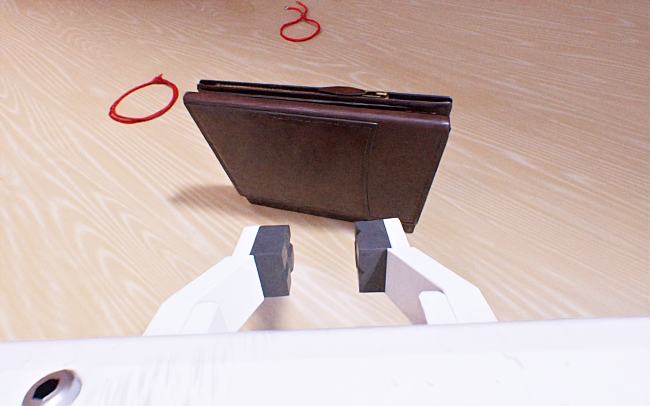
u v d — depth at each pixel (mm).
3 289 194
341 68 301
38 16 454
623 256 169
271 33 356
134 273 192
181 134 266
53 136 282
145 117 278
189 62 335
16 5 490
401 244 81
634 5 317
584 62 271
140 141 266
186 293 68
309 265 184
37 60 372
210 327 60
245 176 173
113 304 181
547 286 164
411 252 77
